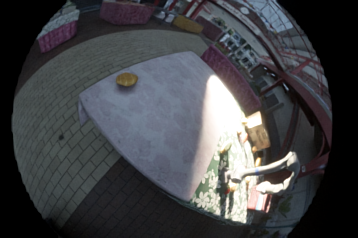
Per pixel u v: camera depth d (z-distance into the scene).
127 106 0.428
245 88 2.063
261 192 0.412
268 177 1.920
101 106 0.367
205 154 0.536
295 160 0.158
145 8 1.804
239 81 2.060
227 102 0.915
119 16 1.572
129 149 0.369
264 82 10.371
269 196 0.569
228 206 0.471
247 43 10.286
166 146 0.448
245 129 0.914
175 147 0.467
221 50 1.847
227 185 0.531
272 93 7.463
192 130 0.553
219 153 0.592
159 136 0.451
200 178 0.464
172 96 0.577
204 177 0.475
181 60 0.808
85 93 0.340
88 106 0.334
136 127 0.415
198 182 0.450
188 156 0.481
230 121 0.803
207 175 0.489
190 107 0.613
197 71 0.856
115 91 0.422
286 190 0.183
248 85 1.953
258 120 0.807
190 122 0.567
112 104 0.396
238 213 0.485
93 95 0.360
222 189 0.499
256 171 0.354
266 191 0.348
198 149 0.525
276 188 0.265
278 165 0.247
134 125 0.414
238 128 0.804
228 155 0.631
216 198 0.456
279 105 5.799
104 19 1.735
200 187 0.442
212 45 1.837
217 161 0.560
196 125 0.581
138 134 0.409
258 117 0.836
